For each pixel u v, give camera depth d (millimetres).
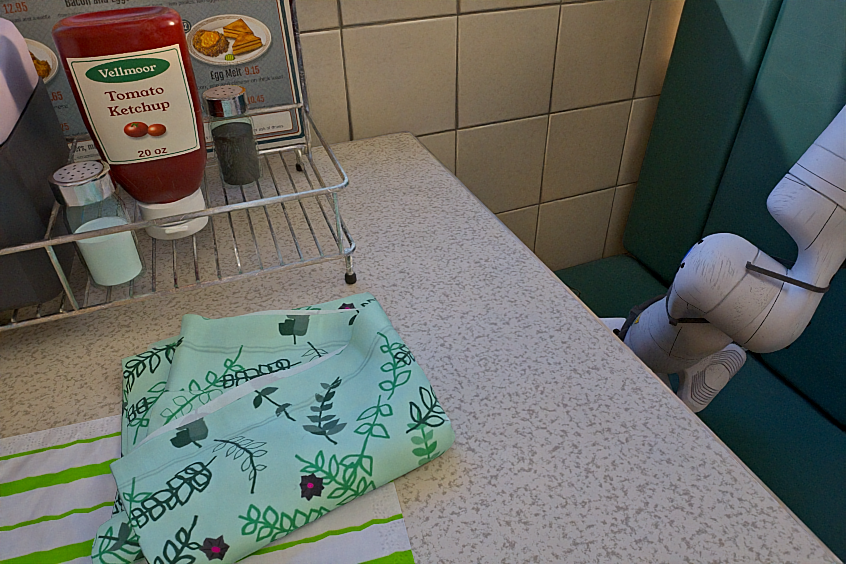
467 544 313
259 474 321
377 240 557
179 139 450
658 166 924
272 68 594
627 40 871
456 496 337
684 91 847
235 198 629
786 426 734
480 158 888
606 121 940
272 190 642
